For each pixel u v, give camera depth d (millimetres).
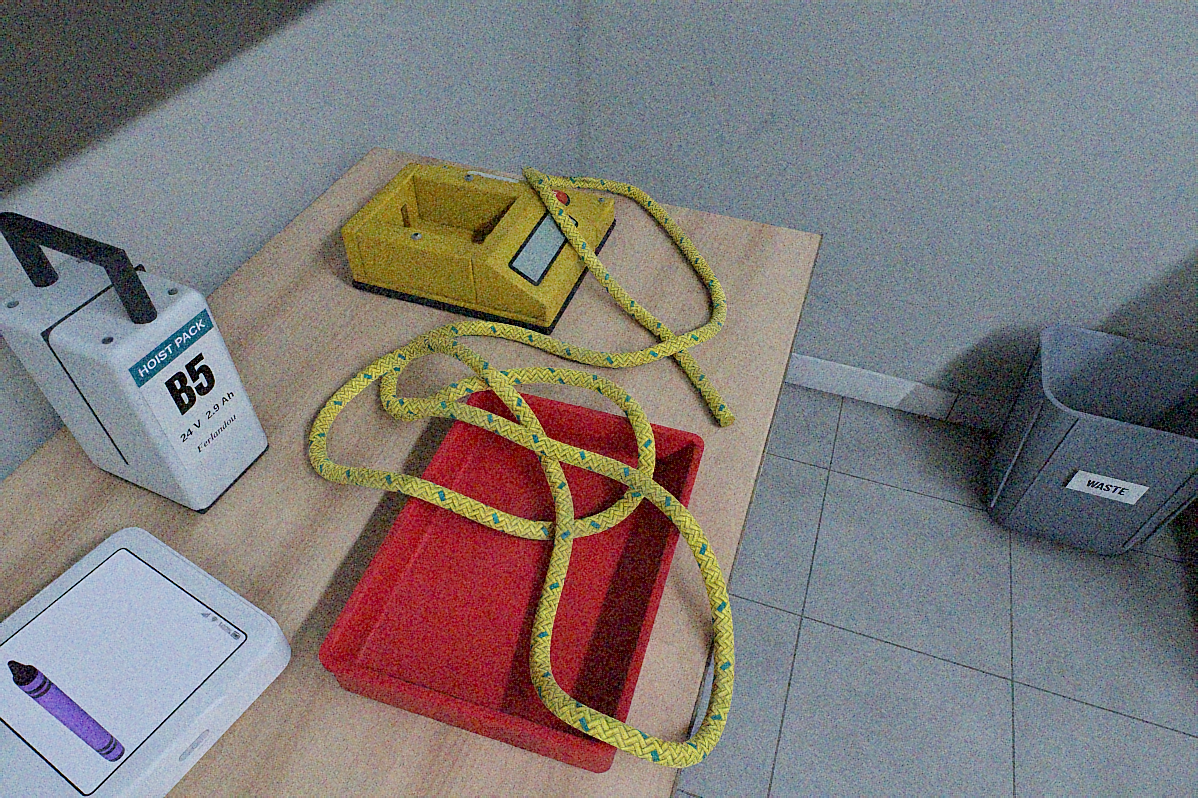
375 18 782
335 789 380
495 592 452
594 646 430
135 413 421
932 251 1382
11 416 517
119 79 531
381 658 423
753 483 514
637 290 651
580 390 570
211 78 605
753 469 521
